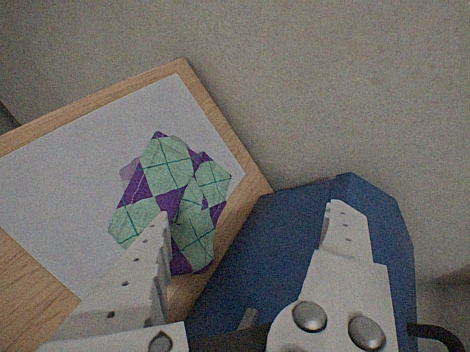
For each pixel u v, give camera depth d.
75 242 0.175
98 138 0.208
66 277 0.164
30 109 0.670
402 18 0.196
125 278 0.062
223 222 0.294
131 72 0.387
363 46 0.225
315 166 0.336
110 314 0.051
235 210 0.315
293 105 0.297
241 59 0.291
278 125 0.324
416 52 0.207
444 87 0.212
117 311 0.051
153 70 0.272
